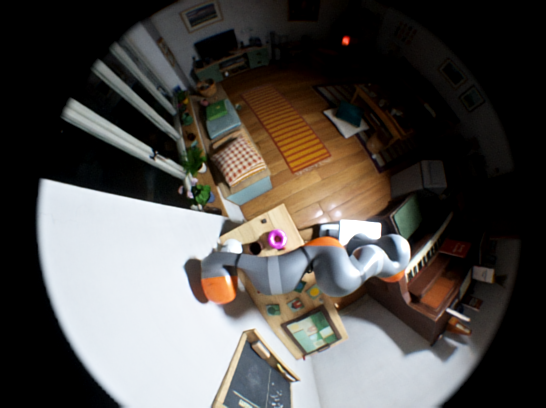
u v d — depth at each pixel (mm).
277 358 442
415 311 584
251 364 349
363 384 447
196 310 333
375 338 822
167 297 261
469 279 359
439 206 1304
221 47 1072
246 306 640
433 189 898
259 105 1698
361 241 786
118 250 174
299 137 1649
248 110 1703
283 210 761
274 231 724
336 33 1053
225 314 452
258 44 1205
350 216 1585
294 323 716
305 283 728
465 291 355
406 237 1037
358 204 1590
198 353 227
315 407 363
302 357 701
